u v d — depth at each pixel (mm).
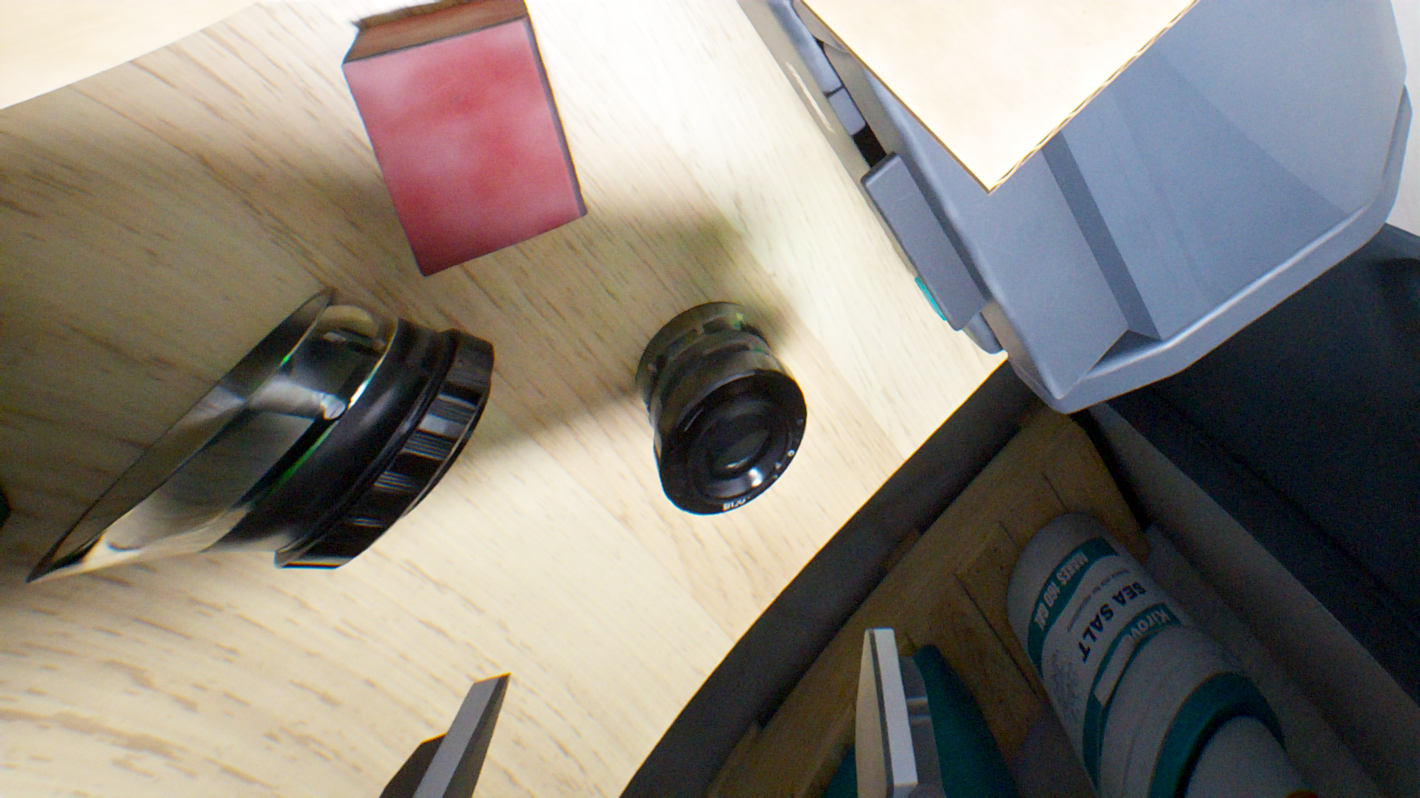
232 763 308
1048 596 1524
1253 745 1316
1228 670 1387
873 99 248
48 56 91
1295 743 1562
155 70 257
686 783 1470
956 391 442
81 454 271
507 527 332
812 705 1498
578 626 355
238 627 298
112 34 93
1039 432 1706
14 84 89
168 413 276
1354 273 737
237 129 267
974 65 119
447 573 324
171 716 297
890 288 408
